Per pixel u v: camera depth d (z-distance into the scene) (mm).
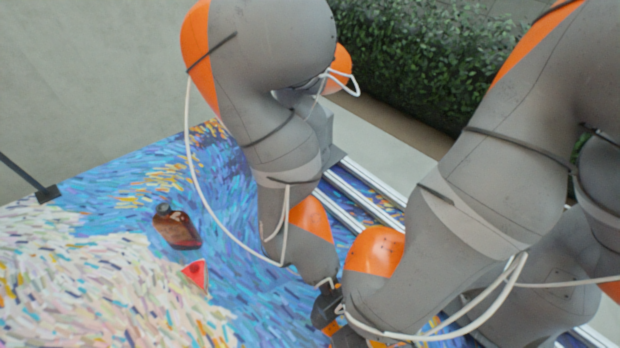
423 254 295
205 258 735
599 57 195
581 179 321
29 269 672
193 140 1051
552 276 513
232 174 952
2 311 606
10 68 1041
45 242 722
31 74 1096
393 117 2879
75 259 699
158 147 1006
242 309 658
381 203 929
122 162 939
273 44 297
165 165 949
